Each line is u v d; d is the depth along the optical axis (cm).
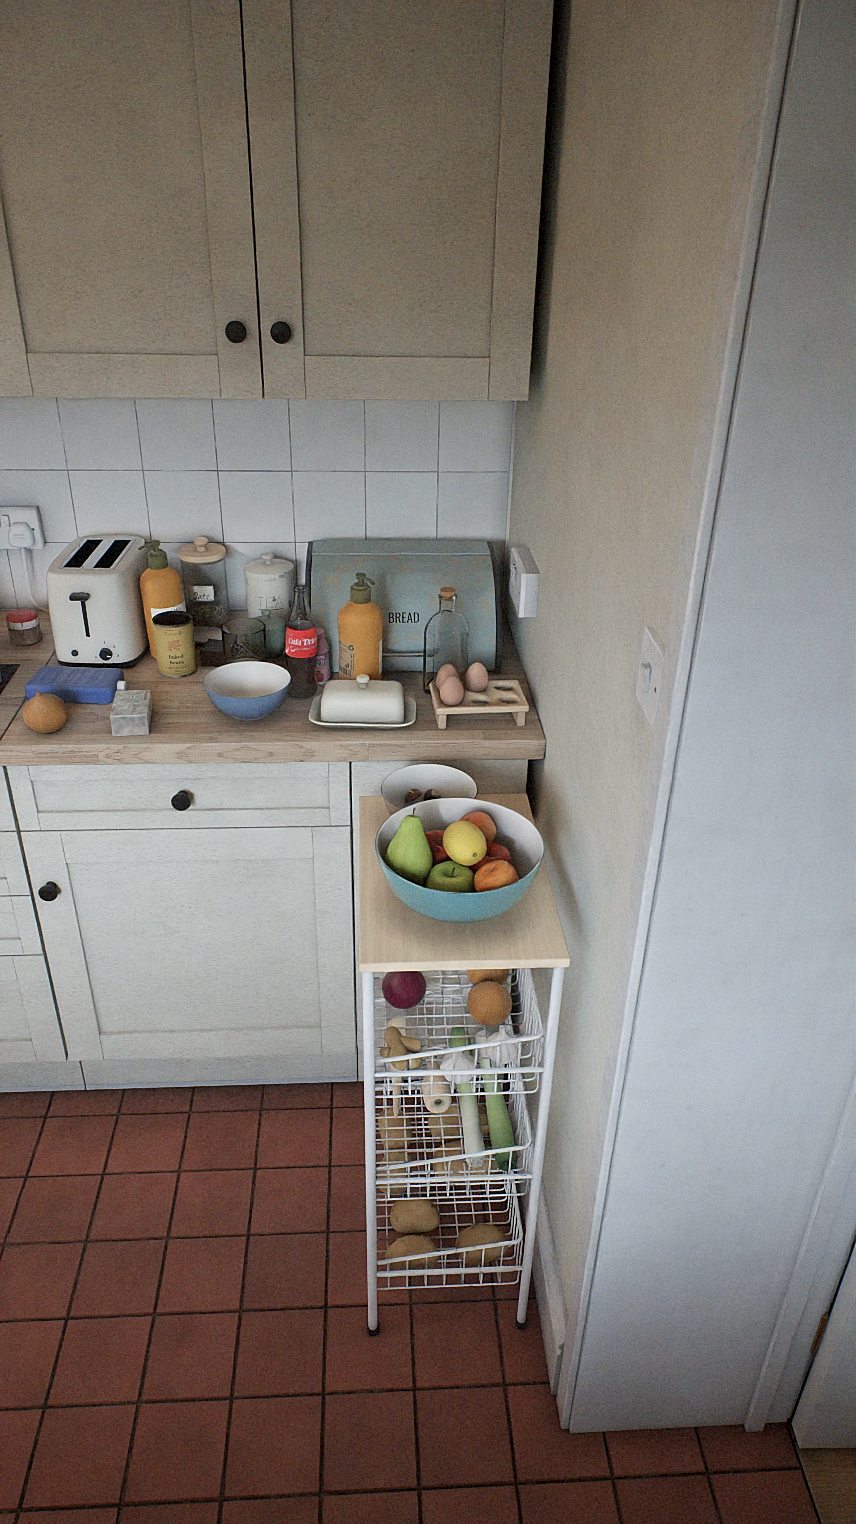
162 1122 221.9
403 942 143.4
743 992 122.2
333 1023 215.1
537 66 156.0
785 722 103.9
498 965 141.0
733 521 93.1
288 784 186.4
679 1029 124.6
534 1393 174.7
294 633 186.9
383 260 168.7
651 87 112.3
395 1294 189.4
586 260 145.6
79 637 198.7
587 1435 169.1
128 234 164.7
